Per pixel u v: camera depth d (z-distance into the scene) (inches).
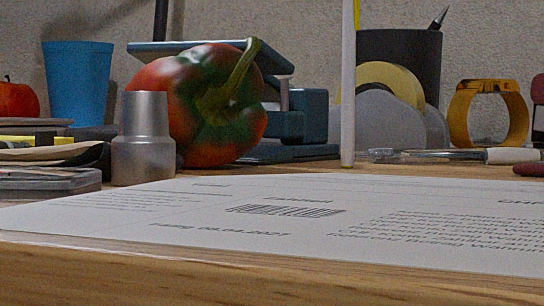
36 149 20.55
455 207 13.83
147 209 13.93
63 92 41.69
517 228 12.01
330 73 39.93
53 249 11.09
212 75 23.70
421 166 26.19
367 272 9.50
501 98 36.58
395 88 31.05
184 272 10.20
